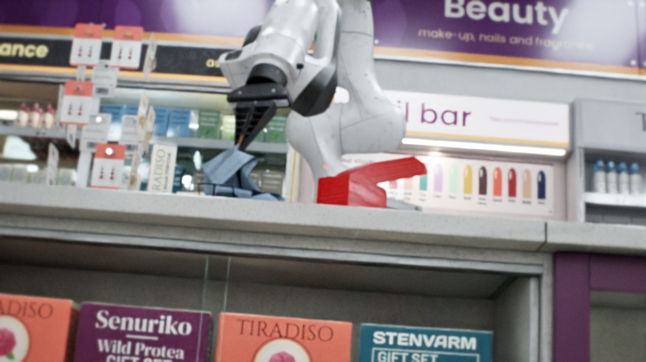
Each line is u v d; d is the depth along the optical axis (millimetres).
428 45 4265
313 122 1876
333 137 1867
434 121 3996
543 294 1266
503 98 4034
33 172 3873
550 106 4025
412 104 4019
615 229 1234
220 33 4272
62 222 1285
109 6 4310
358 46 1884
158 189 1338
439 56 4249
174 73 3876
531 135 3983
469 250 1279
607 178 3917
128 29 1586
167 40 4259
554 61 4250
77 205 1235
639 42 4288
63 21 4286
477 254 1278
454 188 4041
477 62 4243
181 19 4292
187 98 4017
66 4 4313
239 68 1464
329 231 1252
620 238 1230
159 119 3903
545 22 4310
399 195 4028
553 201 4025
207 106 4092
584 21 4316
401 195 4029
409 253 1277
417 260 1279
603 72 4237
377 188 1352
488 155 4089
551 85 4235
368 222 1233
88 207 1235
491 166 4073
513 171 4068
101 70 1722
